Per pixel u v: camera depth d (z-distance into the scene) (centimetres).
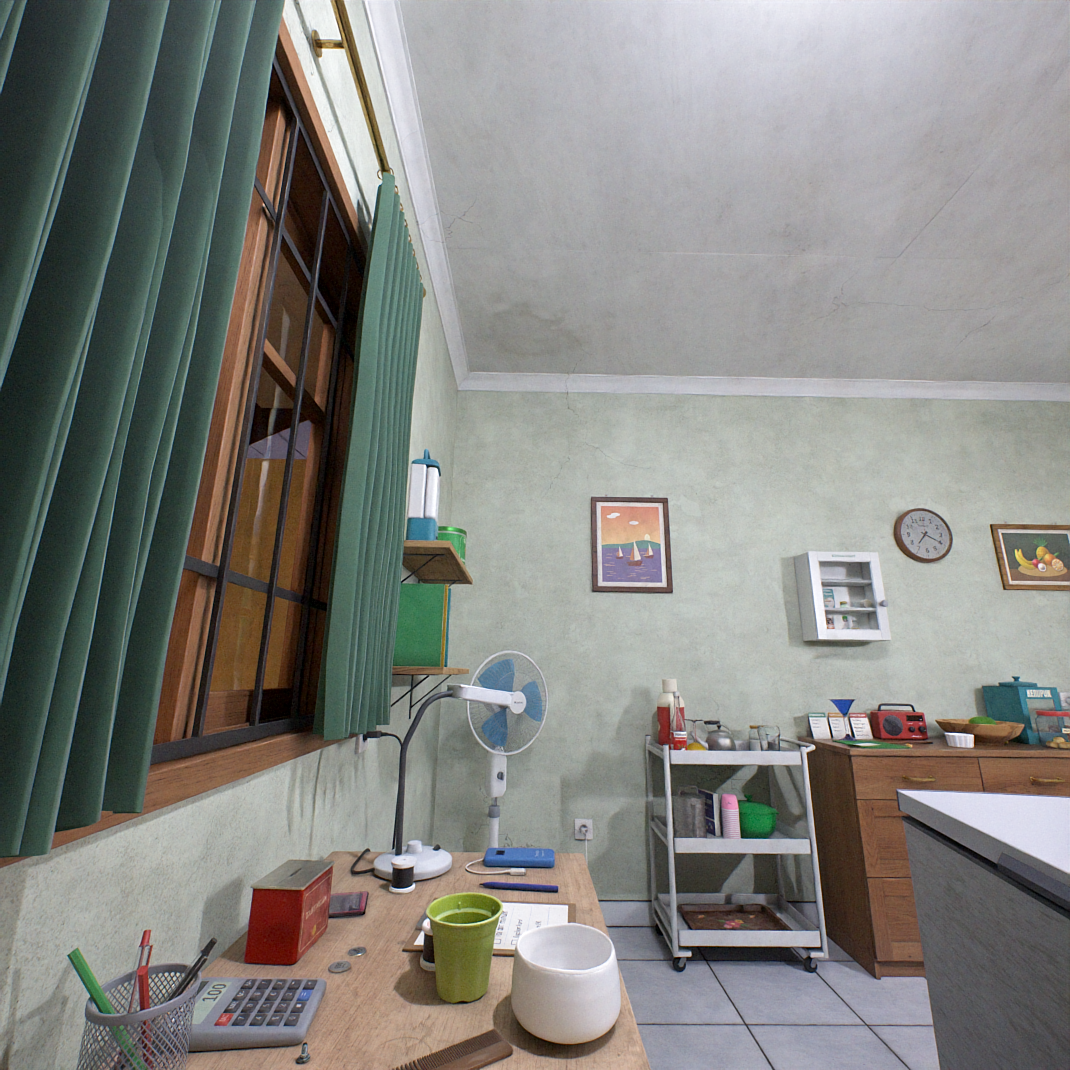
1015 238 204.6
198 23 52.9
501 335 267.2
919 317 250.2
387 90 148.4
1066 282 227.0
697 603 276.6
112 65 43.6
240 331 82.9
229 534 76.7
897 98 155.6
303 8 96.4
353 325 155.2
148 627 48.0
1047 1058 77.8
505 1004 60.7
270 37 67.3
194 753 69.5
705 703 264.2
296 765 98.2
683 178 181.5
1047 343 268.5
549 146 171.0
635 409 304.1
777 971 205.1
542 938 63.8
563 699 263.6
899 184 182.7
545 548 282.7
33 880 45.9
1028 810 104.5
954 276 224.4
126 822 56.5
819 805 240.5
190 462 51.8
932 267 219.6
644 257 216.0
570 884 95.4
